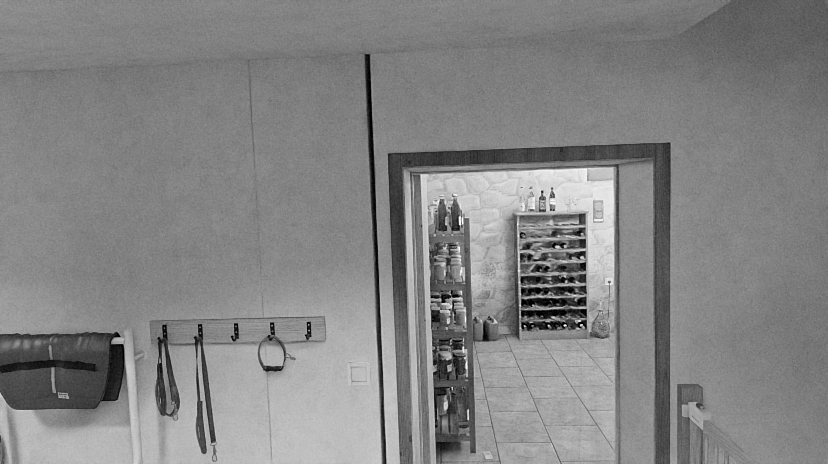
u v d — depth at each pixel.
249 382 2.073
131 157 2.026
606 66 1.911
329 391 2.059
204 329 2.046
